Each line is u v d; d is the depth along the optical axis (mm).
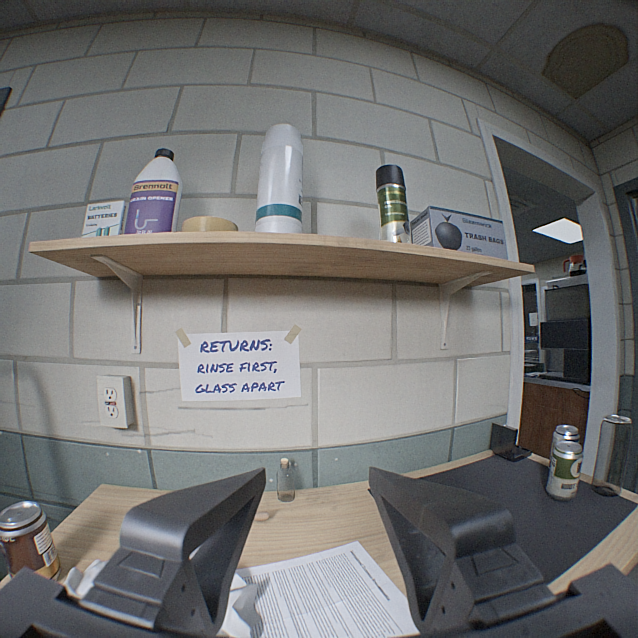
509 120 838
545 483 443
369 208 657
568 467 365
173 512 58
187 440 539
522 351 735
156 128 549
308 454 594
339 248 408
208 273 554
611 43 485
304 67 646
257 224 473
